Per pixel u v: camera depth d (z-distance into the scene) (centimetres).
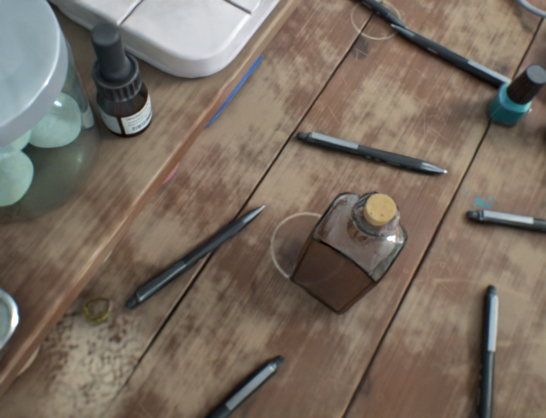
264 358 47.4
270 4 36.3
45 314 28.8
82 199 31.5
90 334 47.3
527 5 63.5
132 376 46.2
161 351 47.1
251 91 58.0
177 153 33.3
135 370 46.4
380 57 60.7
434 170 54.7
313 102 58.2
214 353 47.3
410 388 47.1
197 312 48.6
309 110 57.6
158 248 50.7
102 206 31.4
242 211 52.6
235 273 50.2
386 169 55.3
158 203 52.4
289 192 53.7
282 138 56.0
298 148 55.6
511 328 49.6
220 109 56.0
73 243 30.4
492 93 59.6
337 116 57.4
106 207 31.3
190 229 51.6
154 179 32.3
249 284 49.8
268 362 46.5
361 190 54.2
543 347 49.1
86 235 30.6
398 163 54.8
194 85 34.9
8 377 28.0
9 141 23.8
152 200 52.5
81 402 45.2
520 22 63.8
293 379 46.8
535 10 62.8
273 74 59.0
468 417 46.4
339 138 56.4
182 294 49.2
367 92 58.8
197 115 34.1
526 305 50.5
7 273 29.6
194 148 55.0
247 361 47.2
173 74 34.7
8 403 44.8
